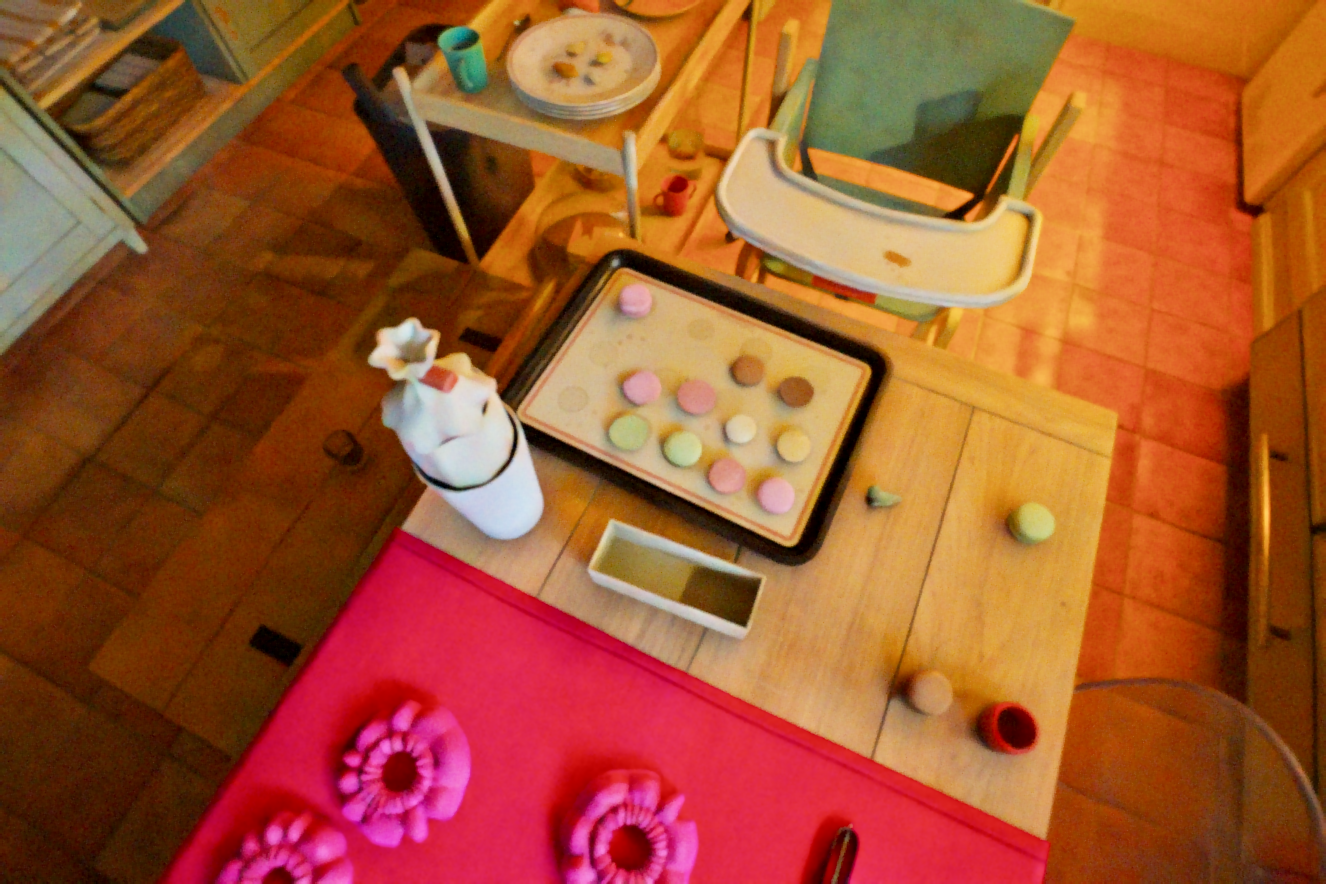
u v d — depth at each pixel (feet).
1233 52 7.258
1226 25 7.113
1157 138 6.914
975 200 3.701
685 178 4.859
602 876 1.758
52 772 4.096
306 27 7.212
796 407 2.488
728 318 2.705
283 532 3.289
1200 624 4.534
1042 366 5.538
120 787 4.062
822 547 2.267
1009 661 2.086
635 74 3.369
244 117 6.982
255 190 6.569
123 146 6.052
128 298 5.924
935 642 2.115
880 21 3.249
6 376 5.532
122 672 2.969
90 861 3.872
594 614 2.162
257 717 2.882
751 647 2.111
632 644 2.117
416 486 3.158
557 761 1.955
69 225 5.455
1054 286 5.945
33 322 5.808
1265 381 4.863
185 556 3.230
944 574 2.220
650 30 3.743
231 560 3.221
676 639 2.124
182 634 3.051
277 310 5.845
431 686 2.054
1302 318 4.668
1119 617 4.563
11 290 5.194
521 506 2.076
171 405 5.387
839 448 2.440
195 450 5.189
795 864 1.829
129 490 5.027
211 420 5.321
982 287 2.678
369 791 1.852
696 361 2.606
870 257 2.754
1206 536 4.828
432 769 1.891
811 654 2.100
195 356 5.618
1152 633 4.496
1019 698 2.033
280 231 6.300
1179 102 7.207
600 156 3.199
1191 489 5.003
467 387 1.585
